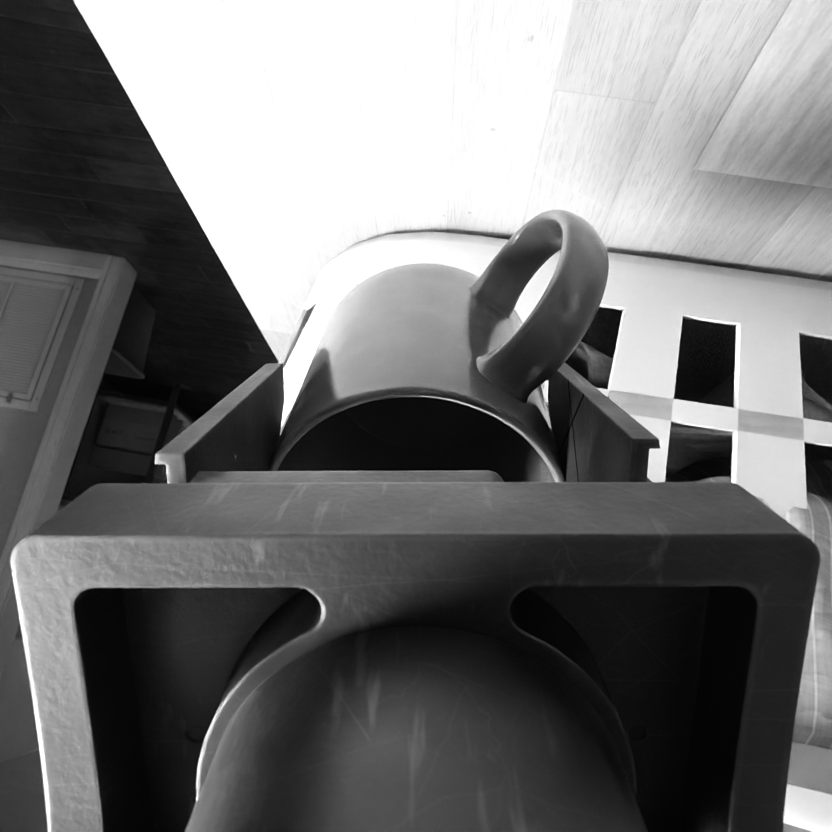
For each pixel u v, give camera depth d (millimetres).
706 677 98
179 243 2556
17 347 2636
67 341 2643
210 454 119
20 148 2130
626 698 102
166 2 267
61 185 2299
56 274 2739
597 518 86
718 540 81
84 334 2635
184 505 90
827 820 233
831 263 353
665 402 328
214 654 100
